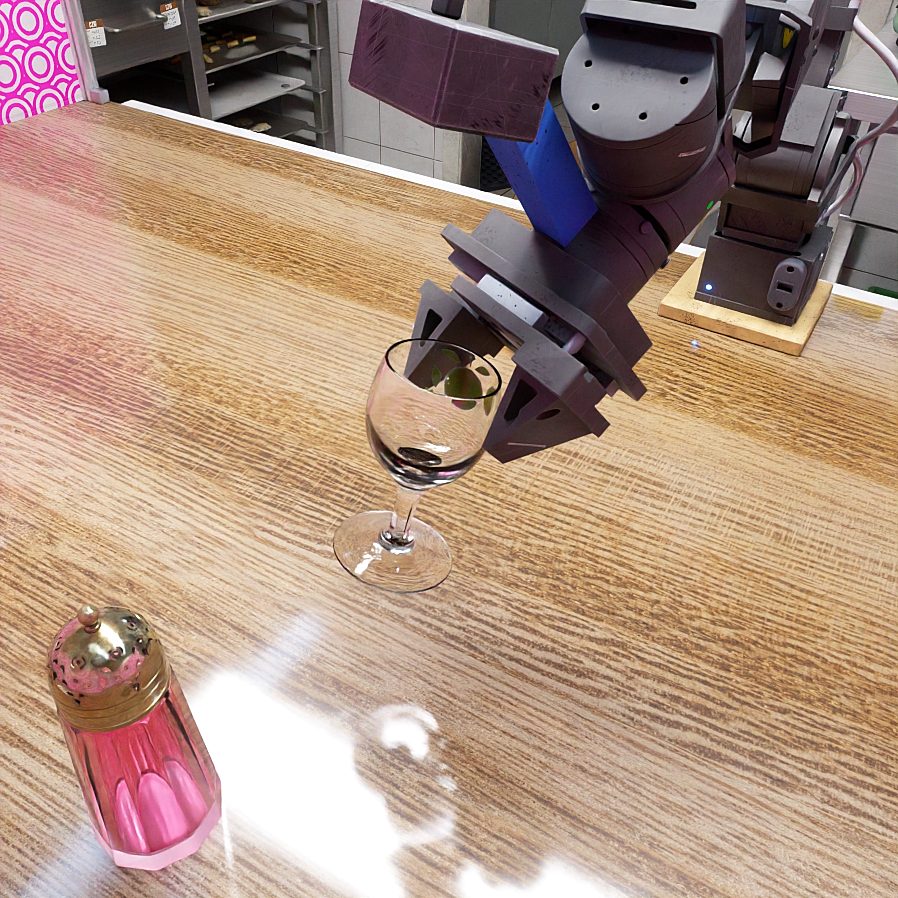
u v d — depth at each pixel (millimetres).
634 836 427
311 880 406
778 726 479
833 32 662
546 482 635
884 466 661
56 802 432
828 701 492
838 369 767
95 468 633
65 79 1252
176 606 533
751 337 793
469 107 285
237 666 500
